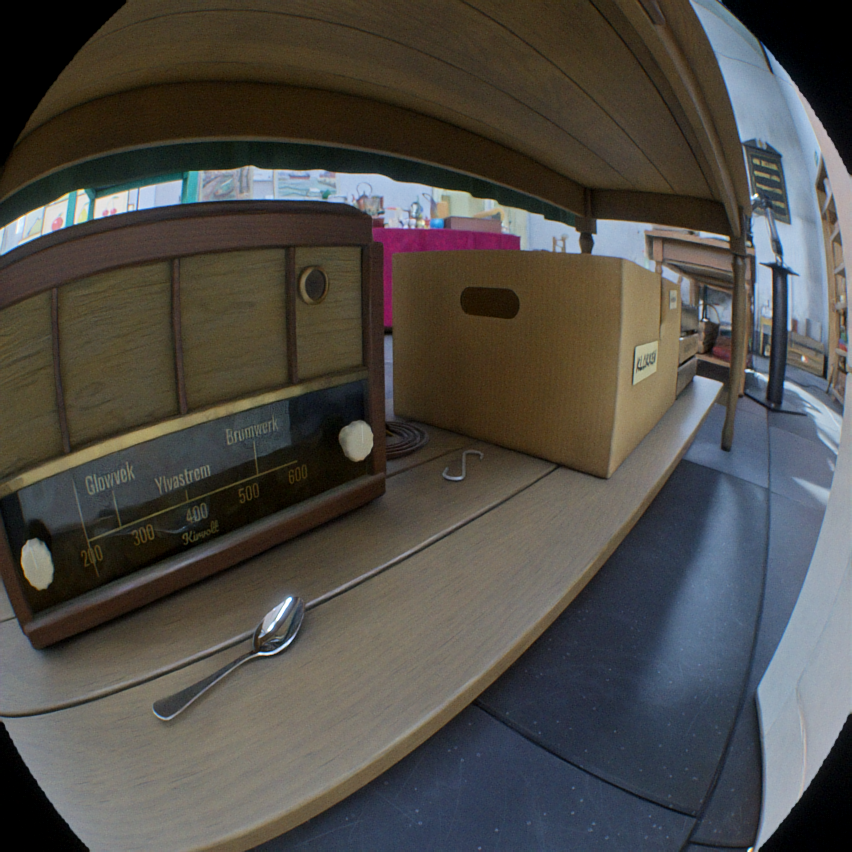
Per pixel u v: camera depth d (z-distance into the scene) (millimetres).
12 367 165
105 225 206
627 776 324
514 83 587
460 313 613
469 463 565
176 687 217
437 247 3281
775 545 656
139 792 133
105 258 206
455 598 326
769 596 524
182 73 393
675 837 226
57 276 177
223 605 302
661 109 529
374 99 685
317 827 293
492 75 565
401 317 694
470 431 647
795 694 240
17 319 160
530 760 370
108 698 187
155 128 426
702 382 1131
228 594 315
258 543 351
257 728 204
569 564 360
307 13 342
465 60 516
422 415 707
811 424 1515
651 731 371
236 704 217
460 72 564
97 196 835
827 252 3011
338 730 211
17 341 165
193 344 289
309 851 265
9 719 94
